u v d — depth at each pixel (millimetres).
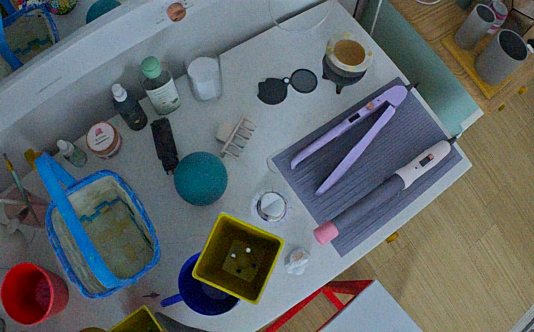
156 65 590
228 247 532
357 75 680
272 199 668
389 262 1402
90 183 593
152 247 615
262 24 816
